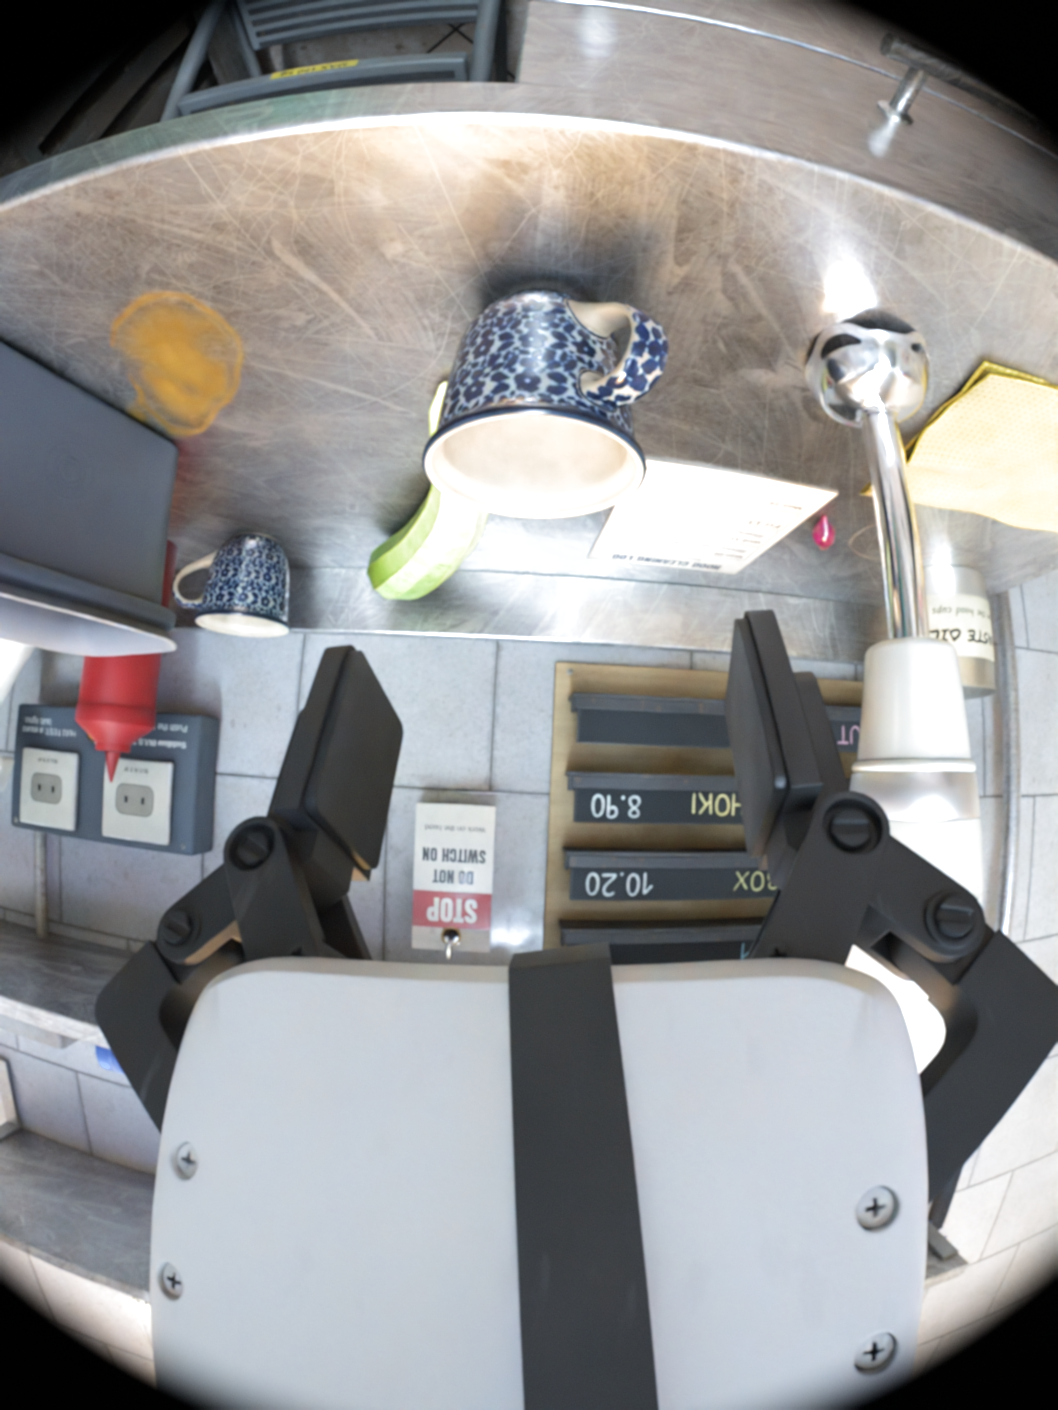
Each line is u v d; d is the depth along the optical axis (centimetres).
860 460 33.6
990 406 24.6
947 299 18.6
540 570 60.2
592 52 16.7
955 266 16.6
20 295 18.1
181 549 54.2
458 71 36.7
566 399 19.5
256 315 23.2
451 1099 5.9
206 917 9.4
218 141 13.4
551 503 27.2
